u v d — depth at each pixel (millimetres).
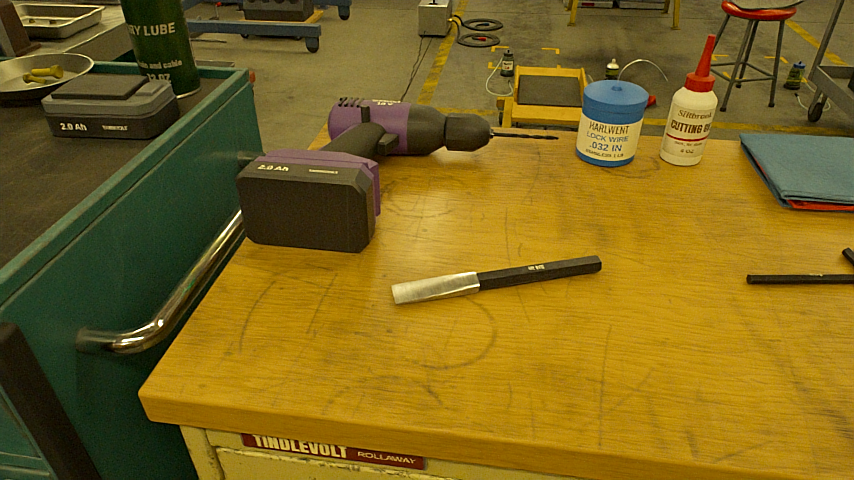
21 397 435
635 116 640
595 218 588
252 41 4186
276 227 539
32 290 442
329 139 740
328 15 4728
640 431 383
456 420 392
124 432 569
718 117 3052
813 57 3796
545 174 662
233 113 737
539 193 628
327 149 602
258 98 3321
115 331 495
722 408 398
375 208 572
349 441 406
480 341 451
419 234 568
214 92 699
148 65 688
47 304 458
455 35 4253
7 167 576
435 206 609
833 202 591
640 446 374
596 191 630
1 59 807
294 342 452
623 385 414
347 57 3883
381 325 466
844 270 517
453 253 543
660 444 375
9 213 508
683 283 505
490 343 449
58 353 474
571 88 2564
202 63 3259
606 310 478
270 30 3904
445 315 475
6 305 420
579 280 509
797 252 539
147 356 596
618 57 3832
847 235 560
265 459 460
